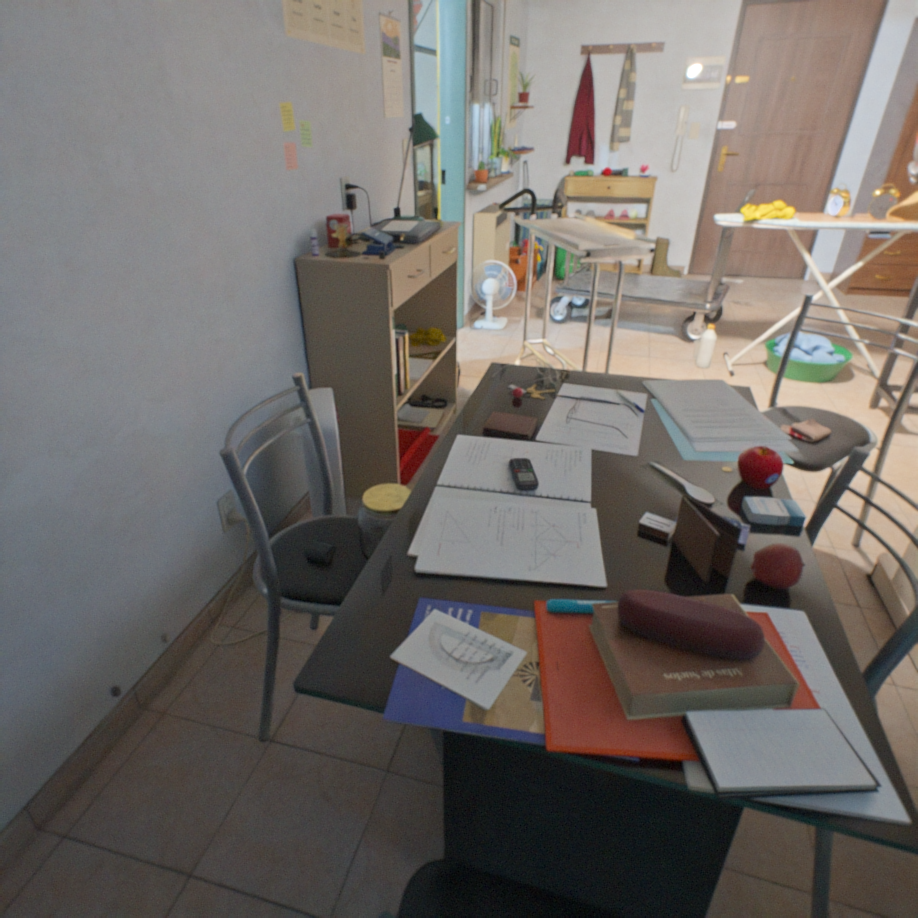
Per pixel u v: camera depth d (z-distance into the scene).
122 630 1.540
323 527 1.553
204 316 1.678
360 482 2.456
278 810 1.396
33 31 1.141
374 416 2.288
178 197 1.531
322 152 2.187
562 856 1.137
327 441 1.836
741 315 4.716
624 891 1.134
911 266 4.952
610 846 1.085
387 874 1.282
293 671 1.733
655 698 0.718
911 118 4.540
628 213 5.797
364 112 2.472
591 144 5.582
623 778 0.994
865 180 5.129
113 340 1.391
